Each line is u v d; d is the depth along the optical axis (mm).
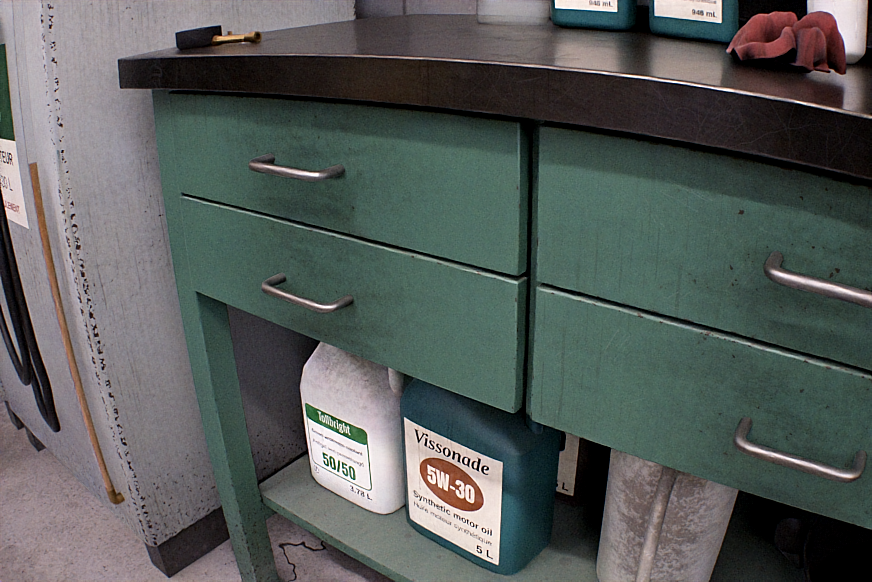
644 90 451
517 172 563
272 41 805
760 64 567
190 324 978
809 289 408
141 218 1017
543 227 564
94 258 964
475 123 572
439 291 654
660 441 557
